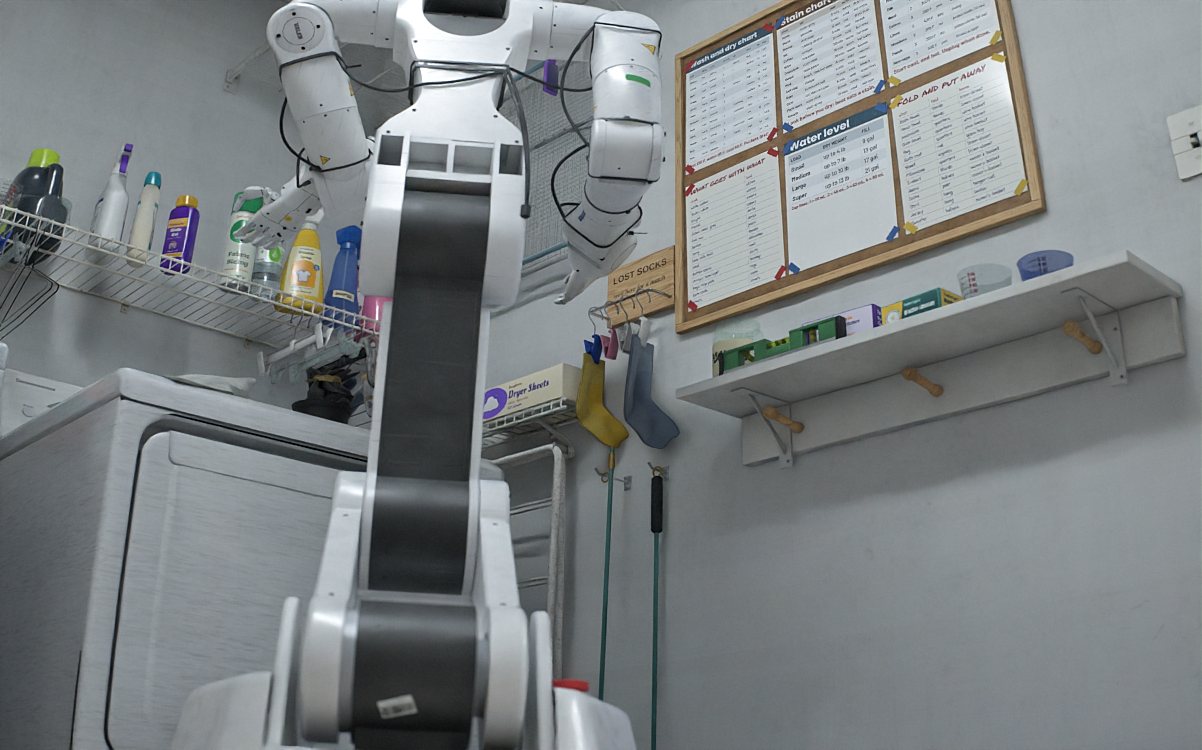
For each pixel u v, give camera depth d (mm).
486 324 1688
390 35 1922
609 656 2258
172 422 1922
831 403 2050
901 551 1893
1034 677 1673
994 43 2028
